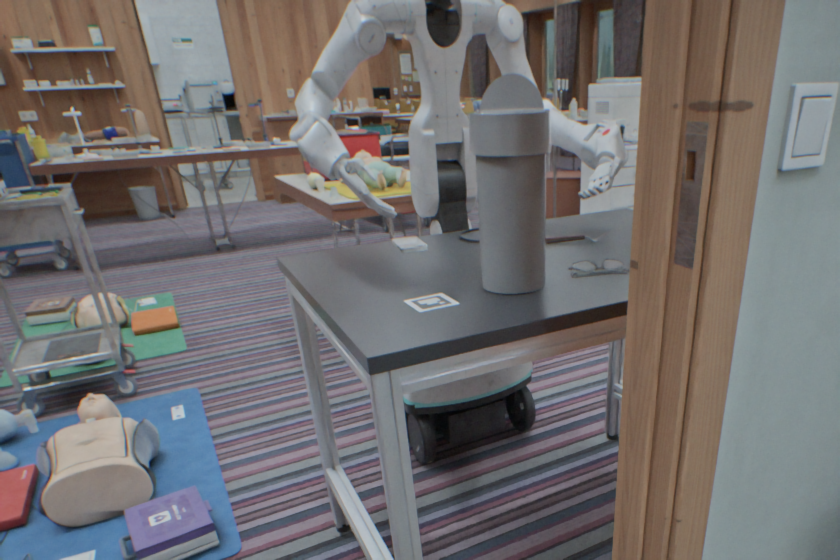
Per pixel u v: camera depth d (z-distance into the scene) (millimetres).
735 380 857
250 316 3962
